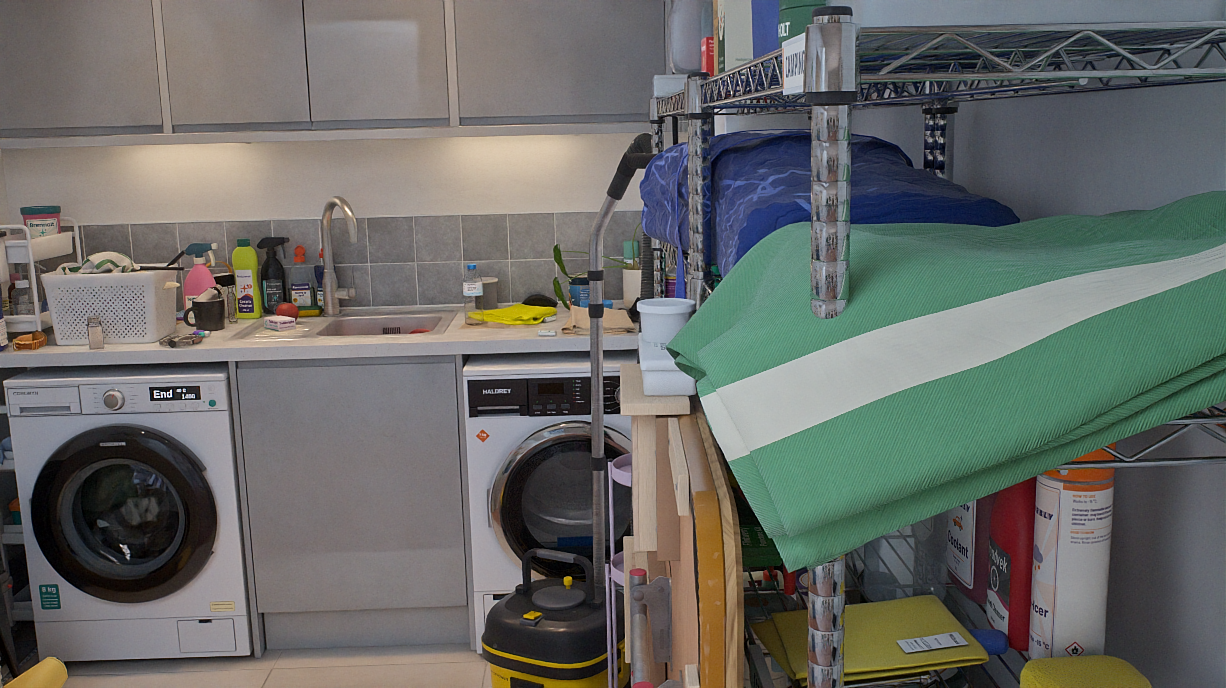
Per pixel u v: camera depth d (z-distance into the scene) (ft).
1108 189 3.854
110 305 10.443
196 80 10.641
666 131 10.885
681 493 3.468
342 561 10.615
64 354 10.109
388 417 10.382
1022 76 2.379
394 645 10.965
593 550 9.836
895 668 3.396
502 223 12.163
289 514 10.515
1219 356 2.175
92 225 12.018
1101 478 3.237
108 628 10.586
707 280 5.008
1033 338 2.305
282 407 10.331
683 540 4.005
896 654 3.487
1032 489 3.615
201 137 10.743
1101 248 2.578
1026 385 2.267
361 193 12.080
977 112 5.102
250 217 12.084
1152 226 2.800
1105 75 2.385
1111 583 3.915
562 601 9.190
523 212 12.147
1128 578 3.790
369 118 10.759
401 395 10.349
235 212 12.070
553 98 10.785
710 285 5.018
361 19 10.594
